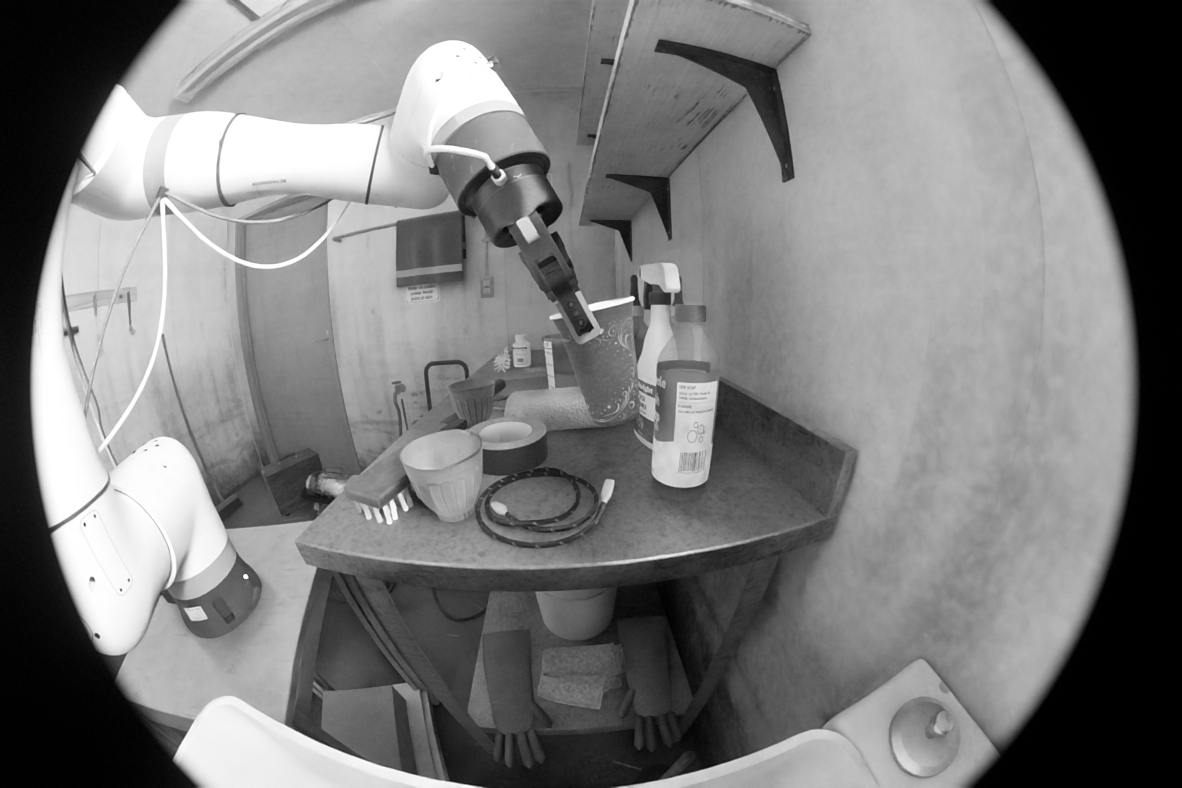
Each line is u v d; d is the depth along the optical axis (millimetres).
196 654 113
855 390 260
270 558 323
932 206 137
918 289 171
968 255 116
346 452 1882
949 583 119
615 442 491
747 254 449
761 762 93
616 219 1211
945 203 124
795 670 279
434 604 1030
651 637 668
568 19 830
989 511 100
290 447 1838
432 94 195
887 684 106
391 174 283
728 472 383
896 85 118
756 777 111
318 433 1830
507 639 666
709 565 261
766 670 341
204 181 140
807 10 158
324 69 748
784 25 175
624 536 283
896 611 164
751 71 268
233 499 1257
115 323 489
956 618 100
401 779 80
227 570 210
